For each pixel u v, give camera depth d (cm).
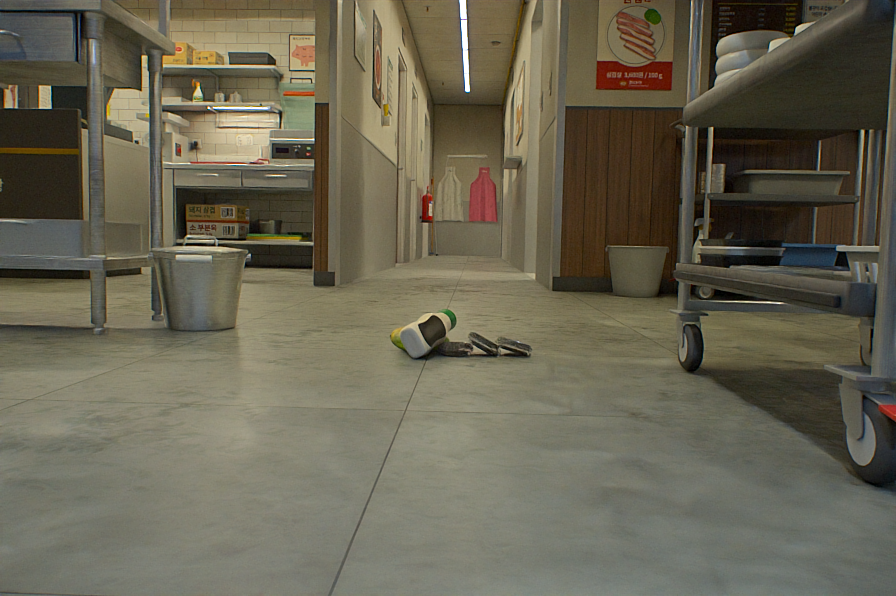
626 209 388.4
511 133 953.1
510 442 95.3
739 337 209.6
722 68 141.1
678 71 381.9
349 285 405.2
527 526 67.3
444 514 69.9
